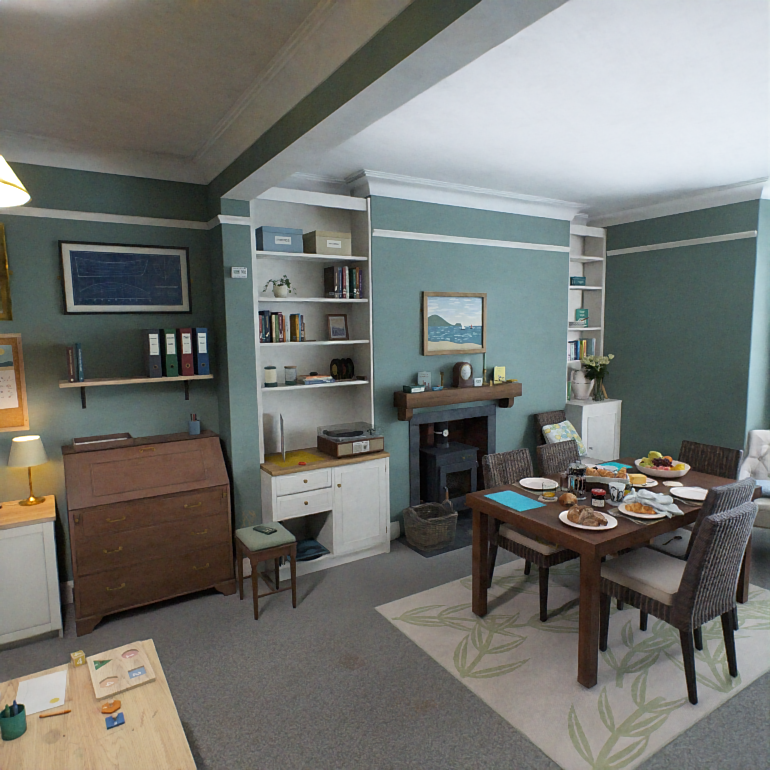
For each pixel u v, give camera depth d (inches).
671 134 128.61
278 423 164.70
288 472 145.50
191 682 106.96
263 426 162.26
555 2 55.97
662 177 167.31
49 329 131.60
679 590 98.58
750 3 75.62
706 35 83.97
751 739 90.37
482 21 59.30
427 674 108.33
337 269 161.45
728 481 134.33
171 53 87.07
